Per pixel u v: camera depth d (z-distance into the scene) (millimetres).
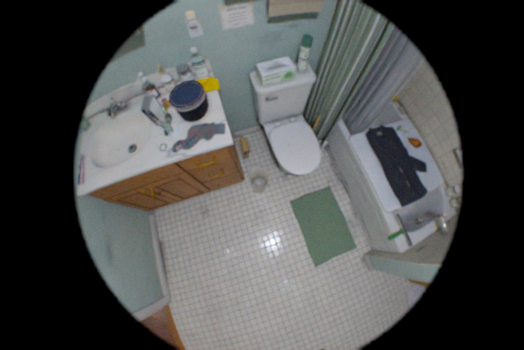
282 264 1427
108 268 826
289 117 1445
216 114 905
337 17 829
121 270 931
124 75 827
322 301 1330
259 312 1301
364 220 1453
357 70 923
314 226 1521
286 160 1266
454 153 1099
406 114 1472
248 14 788
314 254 1437
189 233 1497
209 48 896
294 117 1446
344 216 1562
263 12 800
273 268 1416
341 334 1233
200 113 862
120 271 919
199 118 883
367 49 779
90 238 770
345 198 1616
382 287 1355
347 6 721
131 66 802
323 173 1696
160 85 969
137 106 928
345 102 1209
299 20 894
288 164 1257
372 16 617
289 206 1587
